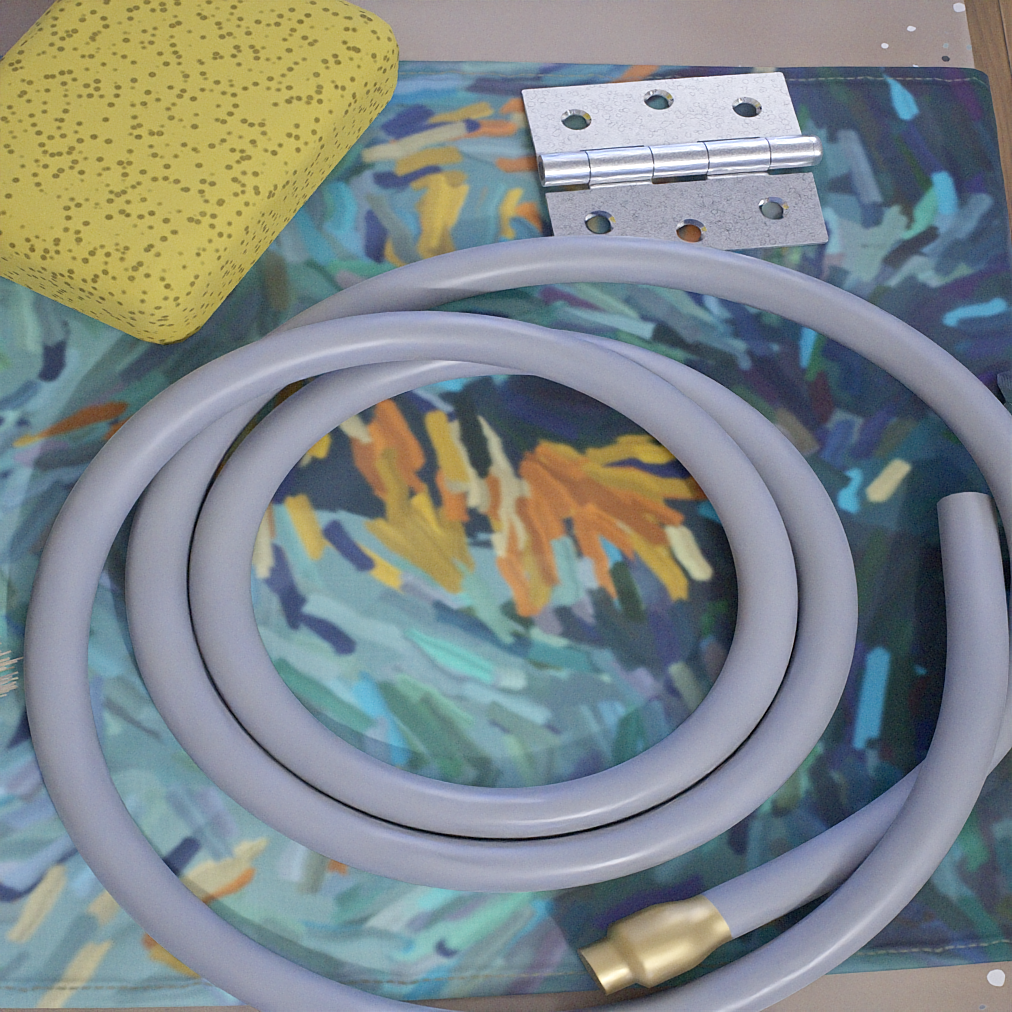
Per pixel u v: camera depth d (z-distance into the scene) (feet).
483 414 1.541
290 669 1.461
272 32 1.466
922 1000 1.430
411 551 1.500
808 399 1.573
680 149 1.595
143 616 1.414
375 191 1.595
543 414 1.546
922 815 1.375
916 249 1.627
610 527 1.522
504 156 1.617
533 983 1.404
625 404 1.477
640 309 1.584
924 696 1.502
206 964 1.341
